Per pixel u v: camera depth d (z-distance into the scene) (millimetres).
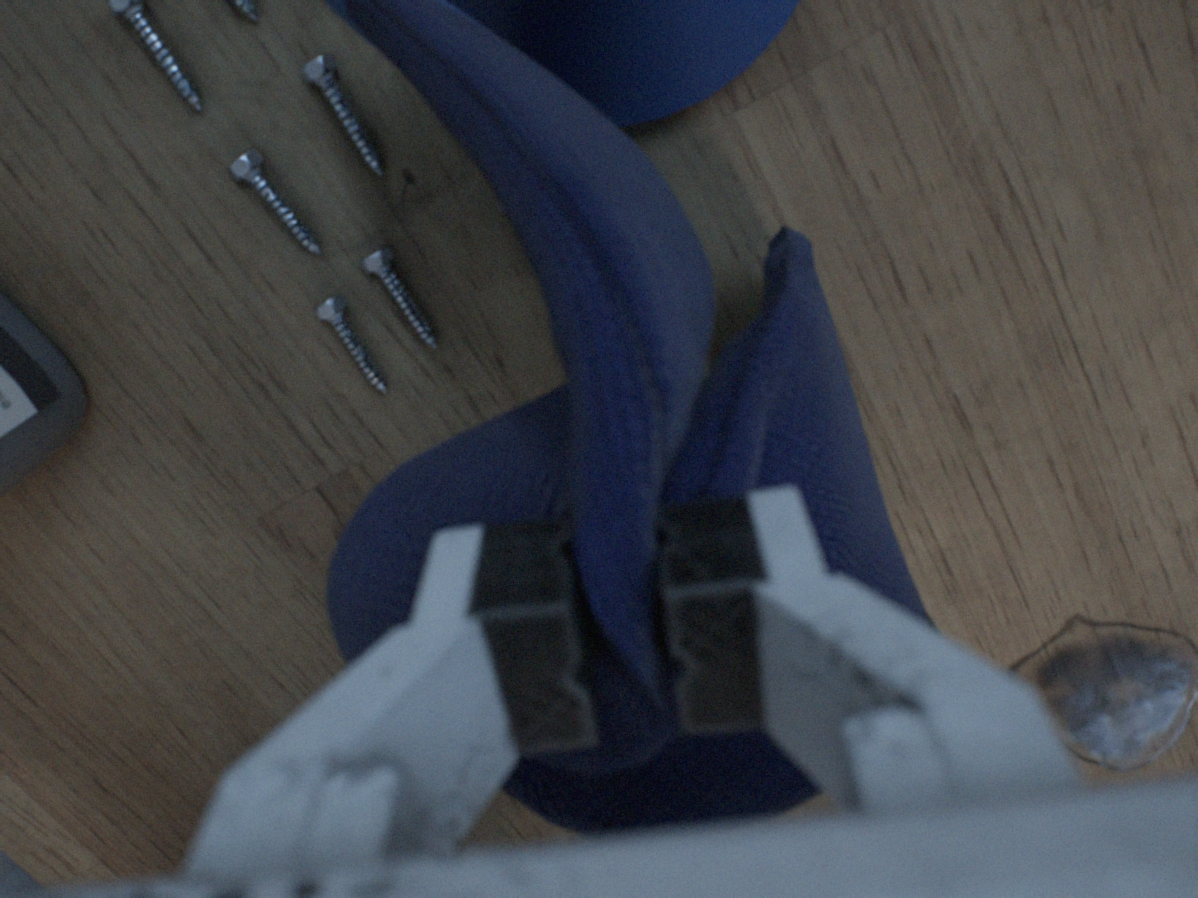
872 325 242
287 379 247
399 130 221
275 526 266
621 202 108
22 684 288
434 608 84
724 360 120
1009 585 275
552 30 187
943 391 250
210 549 269
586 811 140
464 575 88
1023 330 243
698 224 231
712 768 130
